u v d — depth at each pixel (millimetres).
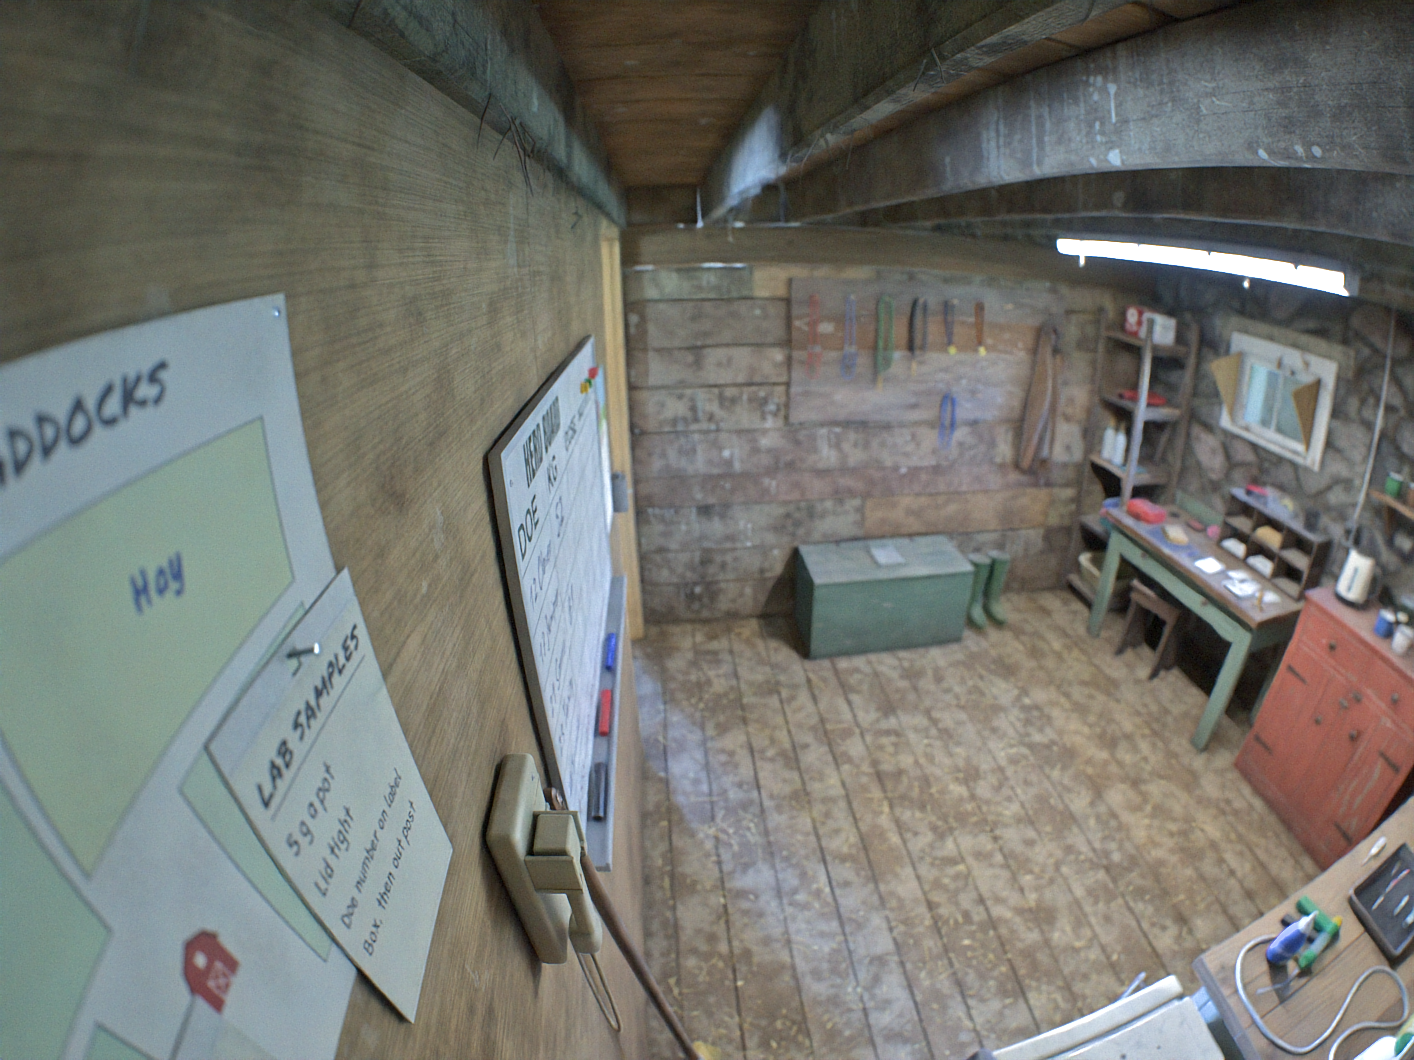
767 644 3353
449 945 338
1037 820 2085
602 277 1863
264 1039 131
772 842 2132
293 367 243
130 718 124
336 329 284
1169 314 2962
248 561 203
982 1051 692
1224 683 2116
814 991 1541
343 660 272
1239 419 2496
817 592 3062
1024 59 751
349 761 261
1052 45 664
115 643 123
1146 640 3114
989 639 3286
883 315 2998
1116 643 3123
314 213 247
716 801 2336
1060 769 2321
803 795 2350
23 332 86
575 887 478
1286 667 1840
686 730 2735
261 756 190
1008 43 310
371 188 308
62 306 100
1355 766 1370
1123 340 3090
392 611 350
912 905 1814
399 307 369
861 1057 1305
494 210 596
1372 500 1652
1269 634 1992
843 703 2874
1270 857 1578
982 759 2447
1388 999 386
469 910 391
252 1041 122
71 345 105
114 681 120
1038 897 1751
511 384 693
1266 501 2274
